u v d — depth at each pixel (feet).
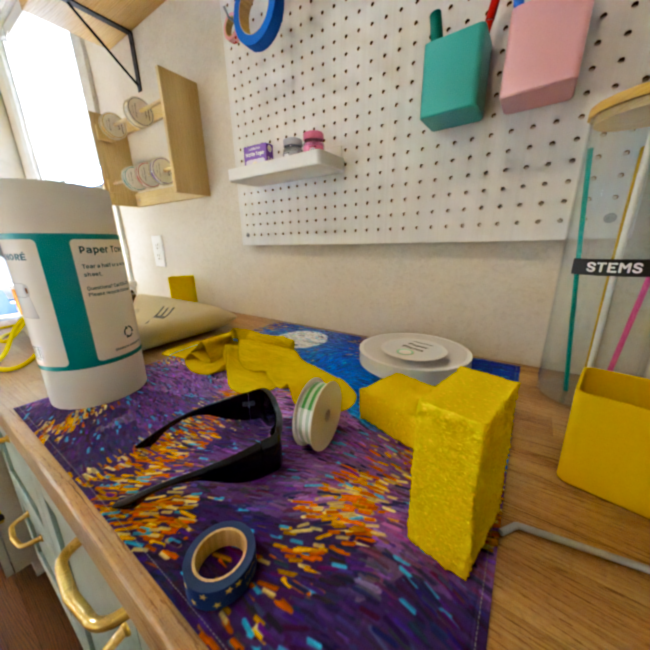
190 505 0.813
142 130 3.271
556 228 1.413
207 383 1.510
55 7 2.699
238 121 2.374
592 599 0.599
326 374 1.560
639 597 0.603
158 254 3.659
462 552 0.609
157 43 2.807
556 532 0.728
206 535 0.676
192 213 3.111
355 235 2.014
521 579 0.631
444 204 1.659
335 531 0.731
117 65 3.249
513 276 1.613
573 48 1.102
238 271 2.906
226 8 2.194
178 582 0.633
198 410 1.113
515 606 0.587
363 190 1.909
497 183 1.501
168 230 3.444
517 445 1.025
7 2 4.391
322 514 0.776
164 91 2.431
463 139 1.541
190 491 0.858
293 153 1.914
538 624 0.561
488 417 0.544
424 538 0.665
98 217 1.228
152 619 0.579
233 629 0.556
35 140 5.034
